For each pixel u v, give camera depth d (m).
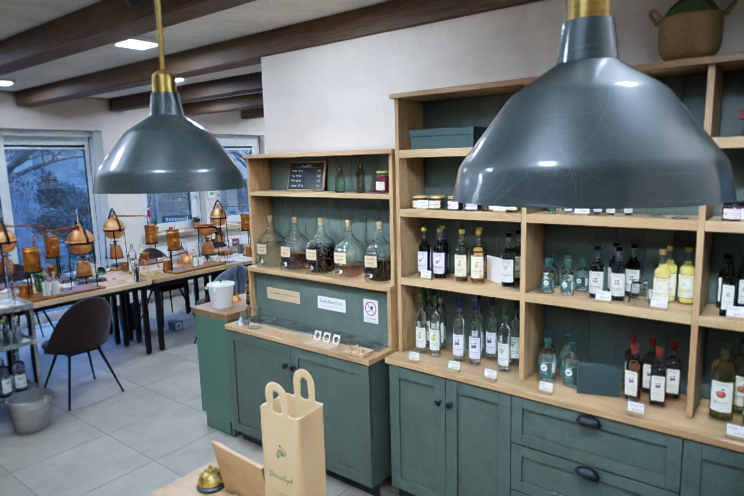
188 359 5.336
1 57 3.734
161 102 0.986
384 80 3.117
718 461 2.019
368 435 2.955
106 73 4.896
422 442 2.856
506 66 2.673
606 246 2.489
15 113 6.136
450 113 2.876
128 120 7.154
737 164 2.149
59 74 5.090
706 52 2.008
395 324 3.055
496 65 2.703
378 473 3.031
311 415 1.321
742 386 2.145
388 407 3.061
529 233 2.498
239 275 5.477
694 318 2.101
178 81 5.686
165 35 3.675
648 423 2.142
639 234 2.398
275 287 3.623
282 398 1.295
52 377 4.971
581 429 2.326
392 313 3.025
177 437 3.810
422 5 2.892
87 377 4.947
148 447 3.685
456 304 3.011
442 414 2.744
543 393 2.415
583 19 0.533
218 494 1.572
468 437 2.678
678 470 2.107
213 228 6.048
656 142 0.460
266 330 3.440
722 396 2.103
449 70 2.862
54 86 5.530
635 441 2.197
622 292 2.312
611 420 2.237
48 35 3.283
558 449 2.393
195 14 2.590
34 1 2.865
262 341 3.395
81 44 3.158
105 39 3.049
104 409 4.283
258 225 3.724
